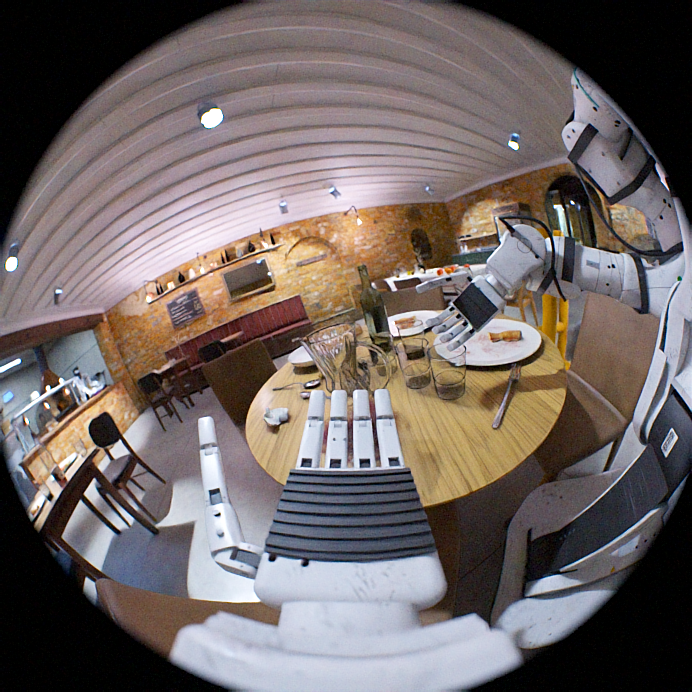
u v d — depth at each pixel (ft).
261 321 13.057
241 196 7.514
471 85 2.275
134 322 10.120
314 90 2.719
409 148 6.781
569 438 1.239
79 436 4.243
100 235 3.448
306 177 8.013
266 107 2.923
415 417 1.246
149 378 6.732
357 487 0.325
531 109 2.316
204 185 5.313
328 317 15.391
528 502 1.149
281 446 1.336
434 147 6.813
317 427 0.526
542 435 0.724
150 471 3.607
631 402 0.814
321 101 3.265
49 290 2.473
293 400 1.928
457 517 1.205
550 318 2.258
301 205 11.435
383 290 9.774
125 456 3.031
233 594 1.416
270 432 1.526
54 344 6.227
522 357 1.268
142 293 9.969
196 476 4.235
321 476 0.354
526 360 1.308
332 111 3.769
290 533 0.221
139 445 6.303
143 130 1.434
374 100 3.502
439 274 7.795
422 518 0.241
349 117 4.272
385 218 14.816
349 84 2.662
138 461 3.344
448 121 4.577
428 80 2.416
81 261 3.537
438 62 1.623
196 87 1.251
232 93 1.934
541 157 5.873
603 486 0.704
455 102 3.333
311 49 1.265
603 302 1.342
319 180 8.670
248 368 4.029
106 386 8.133
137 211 4.073
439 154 7.446
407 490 0.308
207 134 2.932
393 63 1.864
